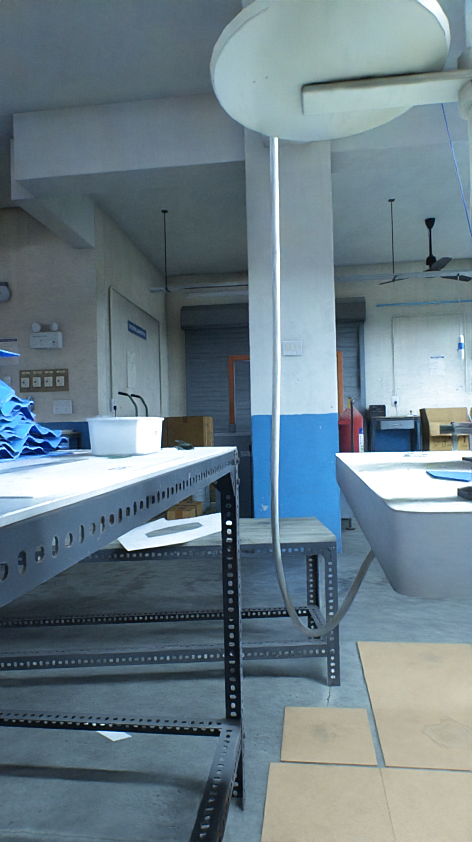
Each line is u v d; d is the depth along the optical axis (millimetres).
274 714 1484
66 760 1299
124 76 3384
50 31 2989
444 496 297
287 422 3386
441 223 6009
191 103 3592
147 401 6754
